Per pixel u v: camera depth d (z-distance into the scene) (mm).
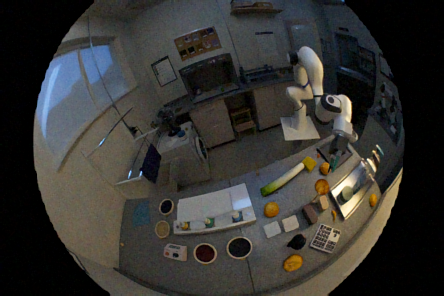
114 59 998
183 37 1520
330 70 1991
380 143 417
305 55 395
